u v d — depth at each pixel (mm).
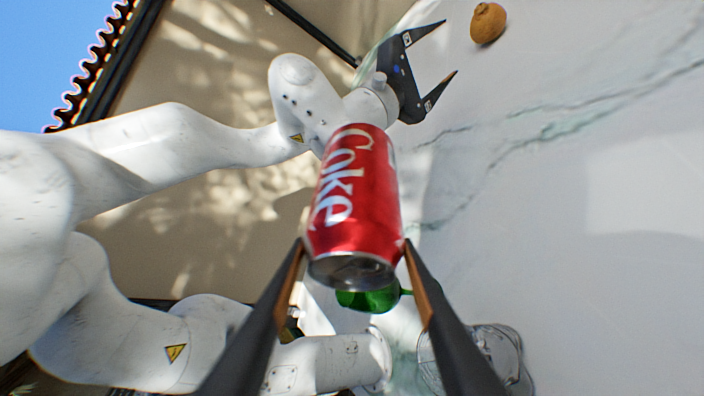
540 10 422
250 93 881
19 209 150
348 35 1042
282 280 103
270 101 924
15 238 152
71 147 184
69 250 230
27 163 150
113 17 2677
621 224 260
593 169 294
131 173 219
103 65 2666
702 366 197
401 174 618
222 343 327
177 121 227
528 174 356
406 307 474
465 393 65
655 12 290
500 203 379
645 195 252
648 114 268
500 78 450
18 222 151
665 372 211
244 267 830
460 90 529
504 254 351
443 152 516
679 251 224
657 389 211
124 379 252
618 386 230
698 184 226
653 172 252
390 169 148
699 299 207
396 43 320
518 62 428
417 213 527
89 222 618
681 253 222
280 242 911
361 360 438
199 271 752
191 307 351
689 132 240
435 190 502
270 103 924
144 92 701
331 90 278
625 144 277
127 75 680
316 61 1060
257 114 891
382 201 121
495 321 335
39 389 3938
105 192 203
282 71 256
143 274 674
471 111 485
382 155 150
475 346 76
